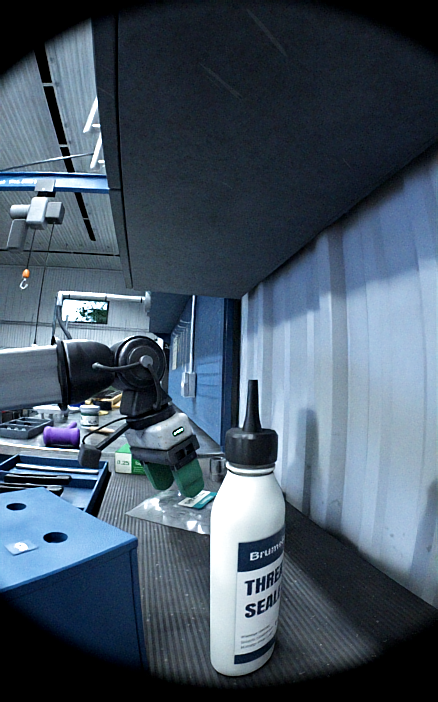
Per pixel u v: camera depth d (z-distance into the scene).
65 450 0.720
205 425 1.052
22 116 3.129
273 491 0.165
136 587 0.142
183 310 1.970
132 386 0.377
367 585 0.231
